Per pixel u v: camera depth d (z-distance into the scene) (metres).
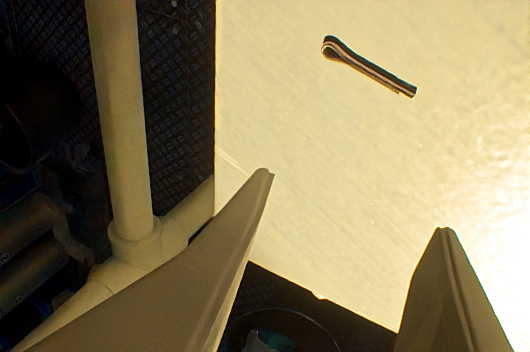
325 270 0.271
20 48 1.808
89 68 1.675
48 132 1.670
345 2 0.195
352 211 0.243
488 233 0.213
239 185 0.272
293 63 0.219
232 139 0.258
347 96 0.214
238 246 0.076
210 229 0.078
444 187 0.213
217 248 0.074
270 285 1.766
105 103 0.548
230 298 0.080
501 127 0.189
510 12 0.168
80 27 1.602
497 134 0.191
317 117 0.227
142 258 0.671
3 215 1.776
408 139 0.210
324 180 0.242
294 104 0.229
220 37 0.231
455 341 0.076
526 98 0.179
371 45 0.198
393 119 0.209
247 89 0.238
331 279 0.272
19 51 1.816
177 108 1.568
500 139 0.191
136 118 0.566
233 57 0.233
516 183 0.196
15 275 1.845
